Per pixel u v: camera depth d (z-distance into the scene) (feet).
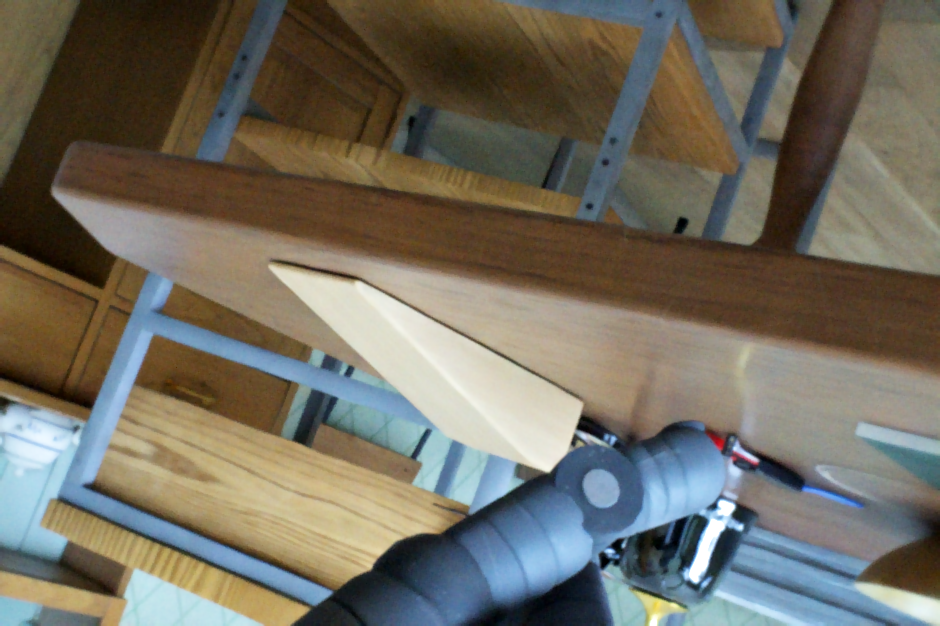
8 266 6.658
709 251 1.088
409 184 5.110
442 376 1.596
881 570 1.724
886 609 2.659
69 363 7.005
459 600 0.712
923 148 7.184
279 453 4.840
